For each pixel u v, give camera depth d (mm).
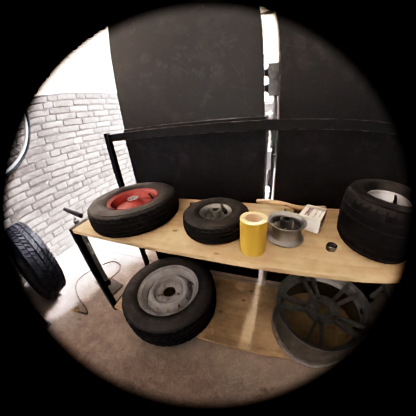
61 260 1498
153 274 1068
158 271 1087
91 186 1874
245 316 919
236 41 648
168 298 944
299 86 656
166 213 723
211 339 826
